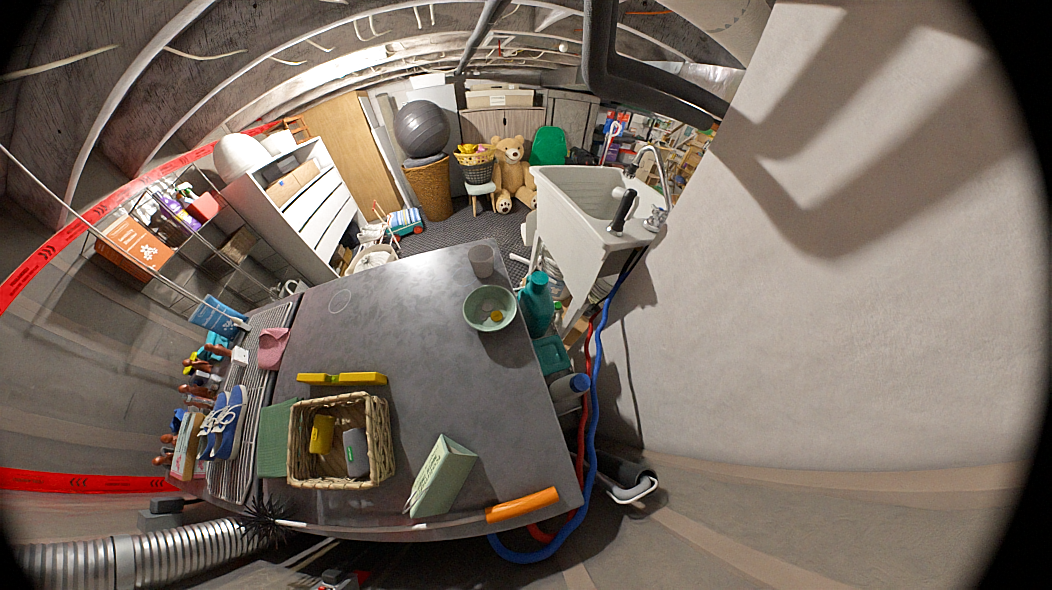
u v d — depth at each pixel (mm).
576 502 198
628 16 296
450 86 1386
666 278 353
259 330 366
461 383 314
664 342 386
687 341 318
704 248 247
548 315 625
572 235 588
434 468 195
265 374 293
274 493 155
